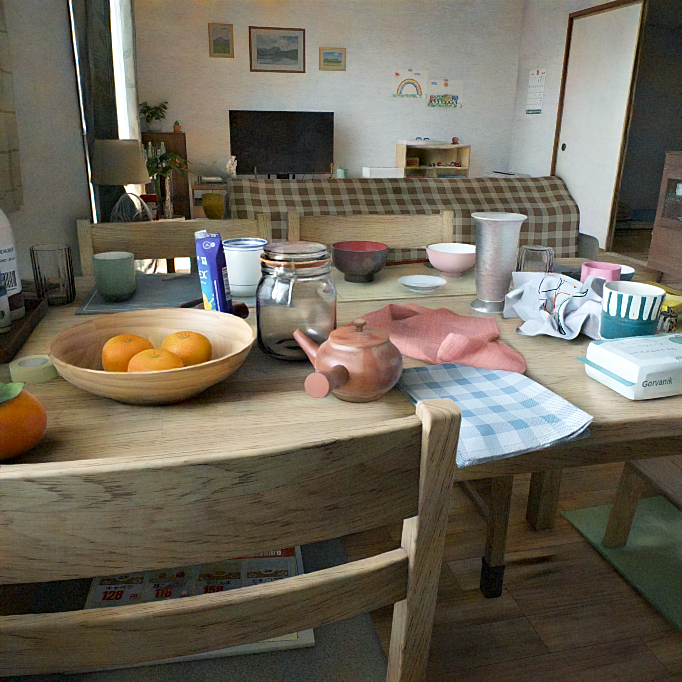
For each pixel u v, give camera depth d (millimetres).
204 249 856
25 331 923
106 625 477
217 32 5820
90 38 2912
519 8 6385
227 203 2505
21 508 421
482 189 2675
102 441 644
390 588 551
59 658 480
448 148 6662
